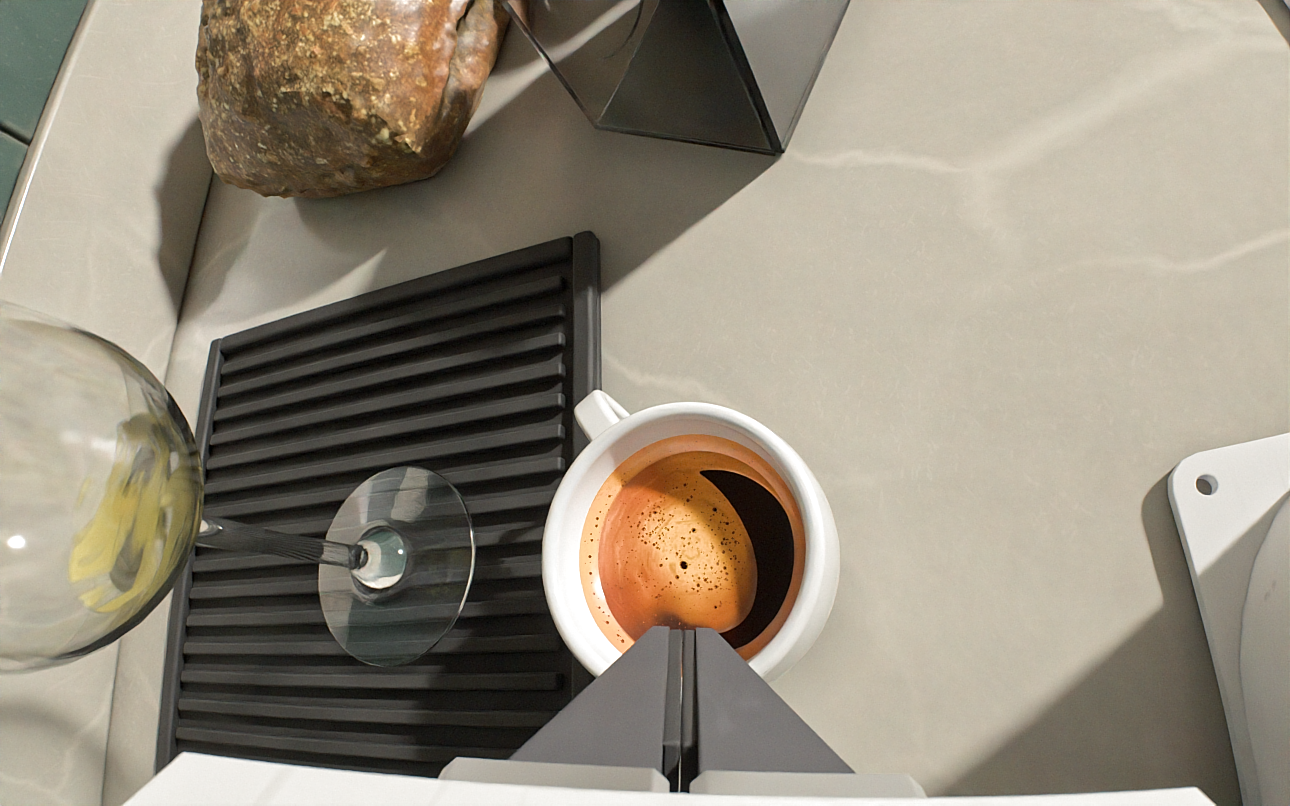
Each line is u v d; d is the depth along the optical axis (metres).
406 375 0.269
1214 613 0.154
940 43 0.228
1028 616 0.175
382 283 0.300
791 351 0.219
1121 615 0.166
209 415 0.313
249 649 0.264
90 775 0.285
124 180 0.332
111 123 0.326
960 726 0.174
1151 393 0.177
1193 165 0.186
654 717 0.085
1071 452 0.181
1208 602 0.155
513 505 0.234
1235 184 0.180
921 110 0.224
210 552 0.293
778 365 0.220
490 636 0.229
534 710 0.216
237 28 0.261
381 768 0.232
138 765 0.285
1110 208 0.193
